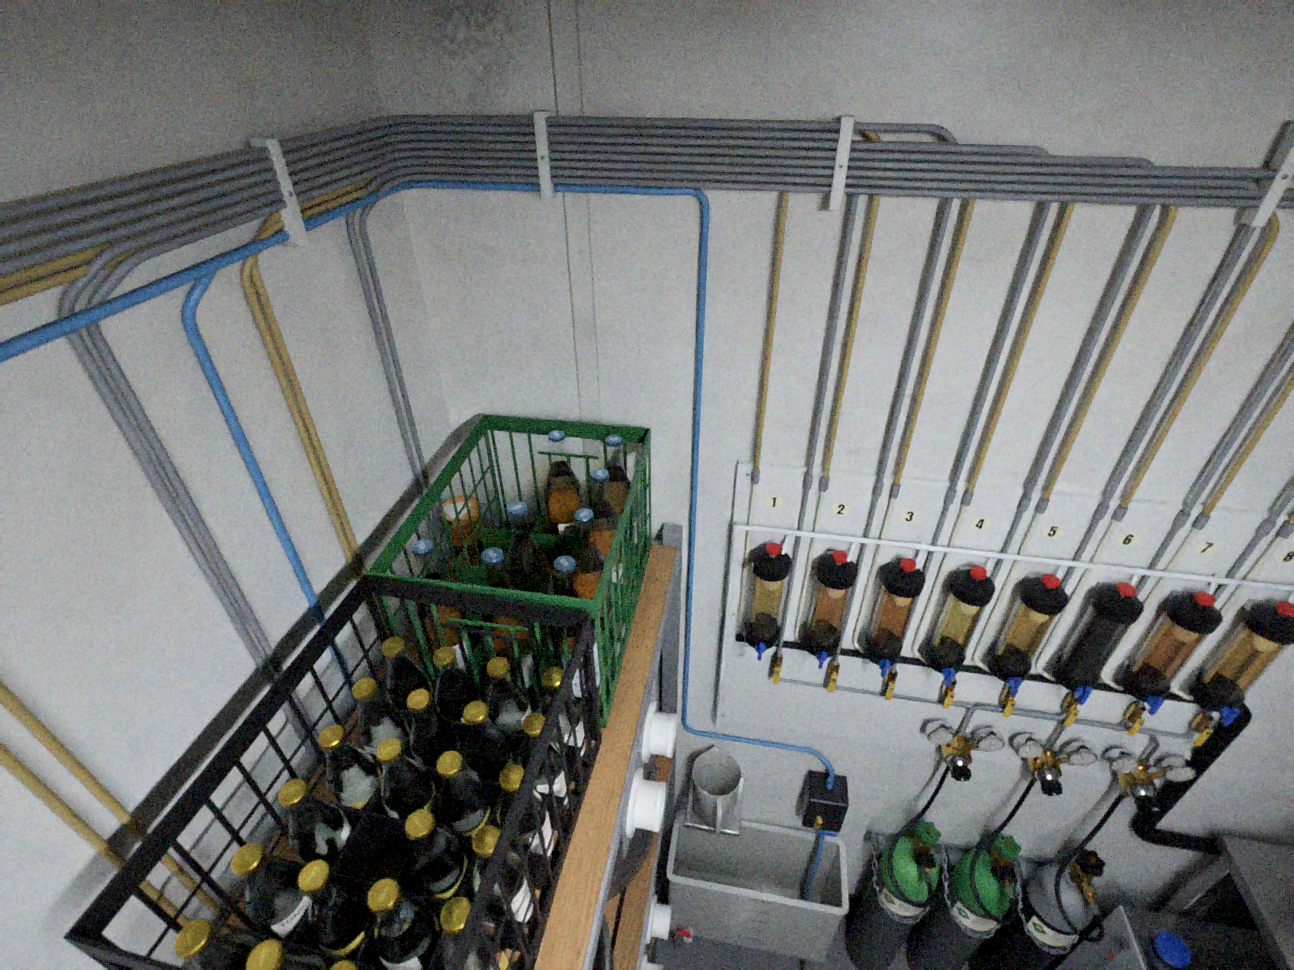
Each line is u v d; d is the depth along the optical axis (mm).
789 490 1144
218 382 659
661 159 846
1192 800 1453
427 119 871
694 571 1323
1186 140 766
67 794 566
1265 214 757
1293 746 1300
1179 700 1239
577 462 1216
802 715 1507
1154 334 896
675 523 1258
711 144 826
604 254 976
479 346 1109
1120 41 725
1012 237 859
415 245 1023
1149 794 1329
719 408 1093
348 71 831
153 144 584
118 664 600
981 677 1327
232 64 658
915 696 1397
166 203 558
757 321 993
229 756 613
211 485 684
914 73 776
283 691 676
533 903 661
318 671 895
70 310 511
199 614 685
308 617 863
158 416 615
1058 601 1088
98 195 502
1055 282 881
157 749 651
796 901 1668
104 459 568
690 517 1225
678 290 987
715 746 1638
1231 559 1061
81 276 506
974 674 1325
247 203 643
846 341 985
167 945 689
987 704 1370
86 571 562
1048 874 1597
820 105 813
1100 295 880
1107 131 774
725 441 1129
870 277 923
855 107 807
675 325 1021
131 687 615
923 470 1089
